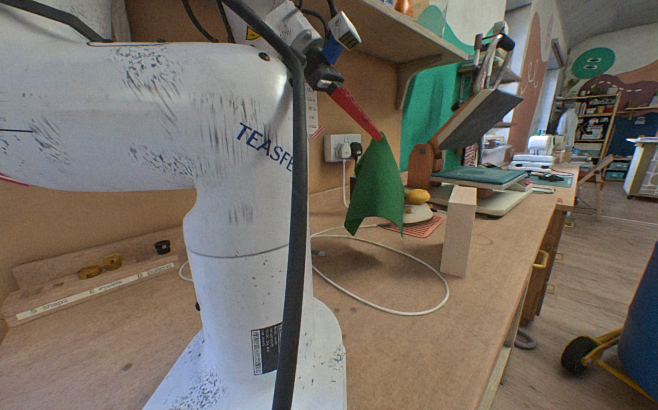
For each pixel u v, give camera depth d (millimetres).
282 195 123
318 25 583
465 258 373
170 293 363
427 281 376
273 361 145
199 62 104
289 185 126
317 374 160
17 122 98
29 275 360
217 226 117
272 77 114
